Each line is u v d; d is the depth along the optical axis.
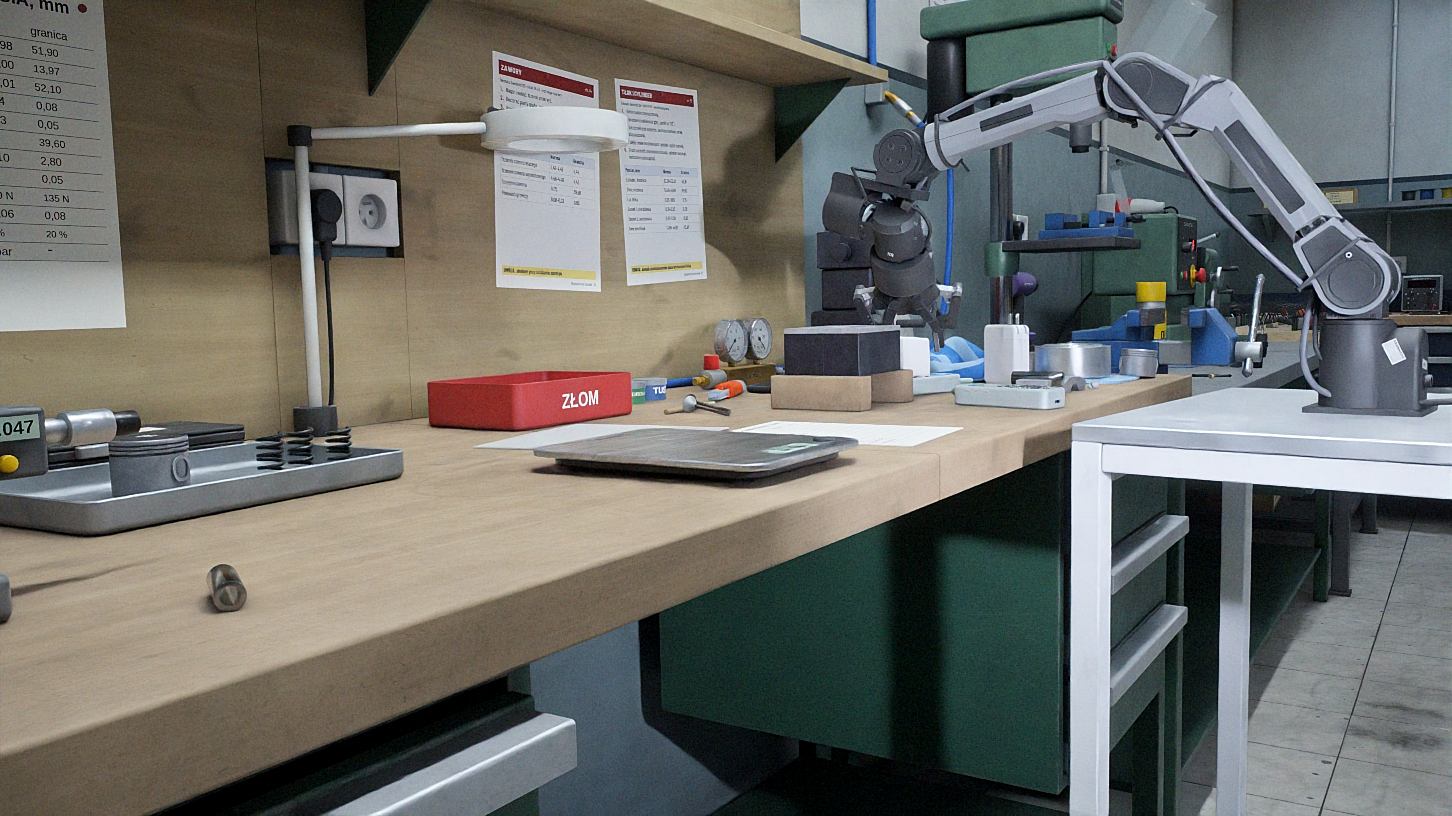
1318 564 3.813
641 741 1.844
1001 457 1.098
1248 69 5.740
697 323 1.873
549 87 1.561
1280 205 1.115
